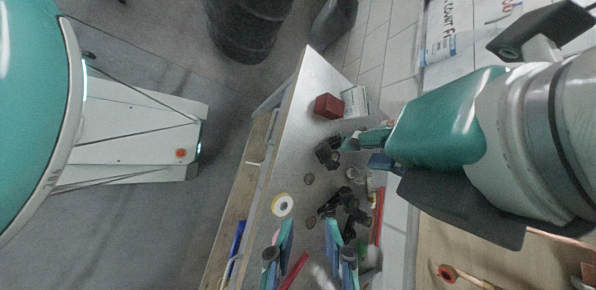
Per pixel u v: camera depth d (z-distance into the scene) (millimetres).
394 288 510
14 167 119
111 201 685
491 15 505
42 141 132
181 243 839
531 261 266
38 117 127
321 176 383
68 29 152
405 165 85
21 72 117
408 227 530
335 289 369
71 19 627
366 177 451
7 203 120
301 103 346
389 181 634
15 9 117
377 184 581
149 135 625
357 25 1237
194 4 899
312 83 369
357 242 479
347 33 1336
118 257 695
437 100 70
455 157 53
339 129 435
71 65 149
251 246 269
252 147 935
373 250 551
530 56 71
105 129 552
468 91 57
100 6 676
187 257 854
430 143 60
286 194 304
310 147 361
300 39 1422
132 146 594
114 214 690
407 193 76
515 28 83
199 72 908
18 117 117
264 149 986
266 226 285
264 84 1178
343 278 86
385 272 546
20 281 548
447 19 624
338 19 1208
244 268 264
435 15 674
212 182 940
